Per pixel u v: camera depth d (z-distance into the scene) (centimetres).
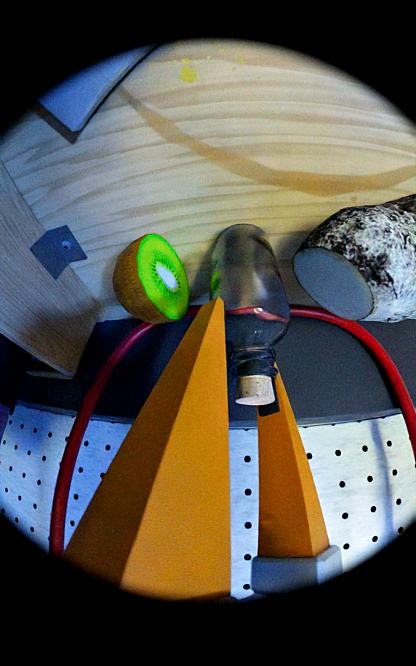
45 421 17.5
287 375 14.9
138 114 7.0
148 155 8.7
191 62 5.2
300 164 8.7
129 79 5.6
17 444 15.9
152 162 9.0
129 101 6.5
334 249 7.3
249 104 6.7
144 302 10.0
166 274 11.9
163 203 10.9
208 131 7.8
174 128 7.6
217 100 6.6
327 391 13.7
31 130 6.6
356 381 13.8
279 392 7.9
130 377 16.5
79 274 15.5
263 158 8.7
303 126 7.2
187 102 6.7
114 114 6.9
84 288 16.4
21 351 11.7
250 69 5.4
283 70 5.2
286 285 15.9
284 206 10.7
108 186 9.9
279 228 11.9
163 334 18.7
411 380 12.8
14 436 16.5
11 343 11.0
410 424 10.3
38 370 15.3
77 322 15.4
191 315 17.9
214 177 9.6
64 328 14.0
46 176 8.9
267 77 5.6
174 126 7.6
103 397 15.6
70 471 10.1
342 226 7.1
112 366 14.8
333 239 7.4
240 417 13.6
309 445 14.1
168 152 8.6
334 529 10.0
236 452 14.7
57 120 6.5
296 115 6.8
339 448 13.6
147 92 6.2
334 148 7.8
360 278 7.1
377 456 12.5
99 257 14.1
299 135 7.6
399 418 13.7
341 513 10.6
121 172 9.3
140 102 6.5
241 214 11.3
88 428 16.9
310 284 10.6
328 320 16.5
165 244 12.5
